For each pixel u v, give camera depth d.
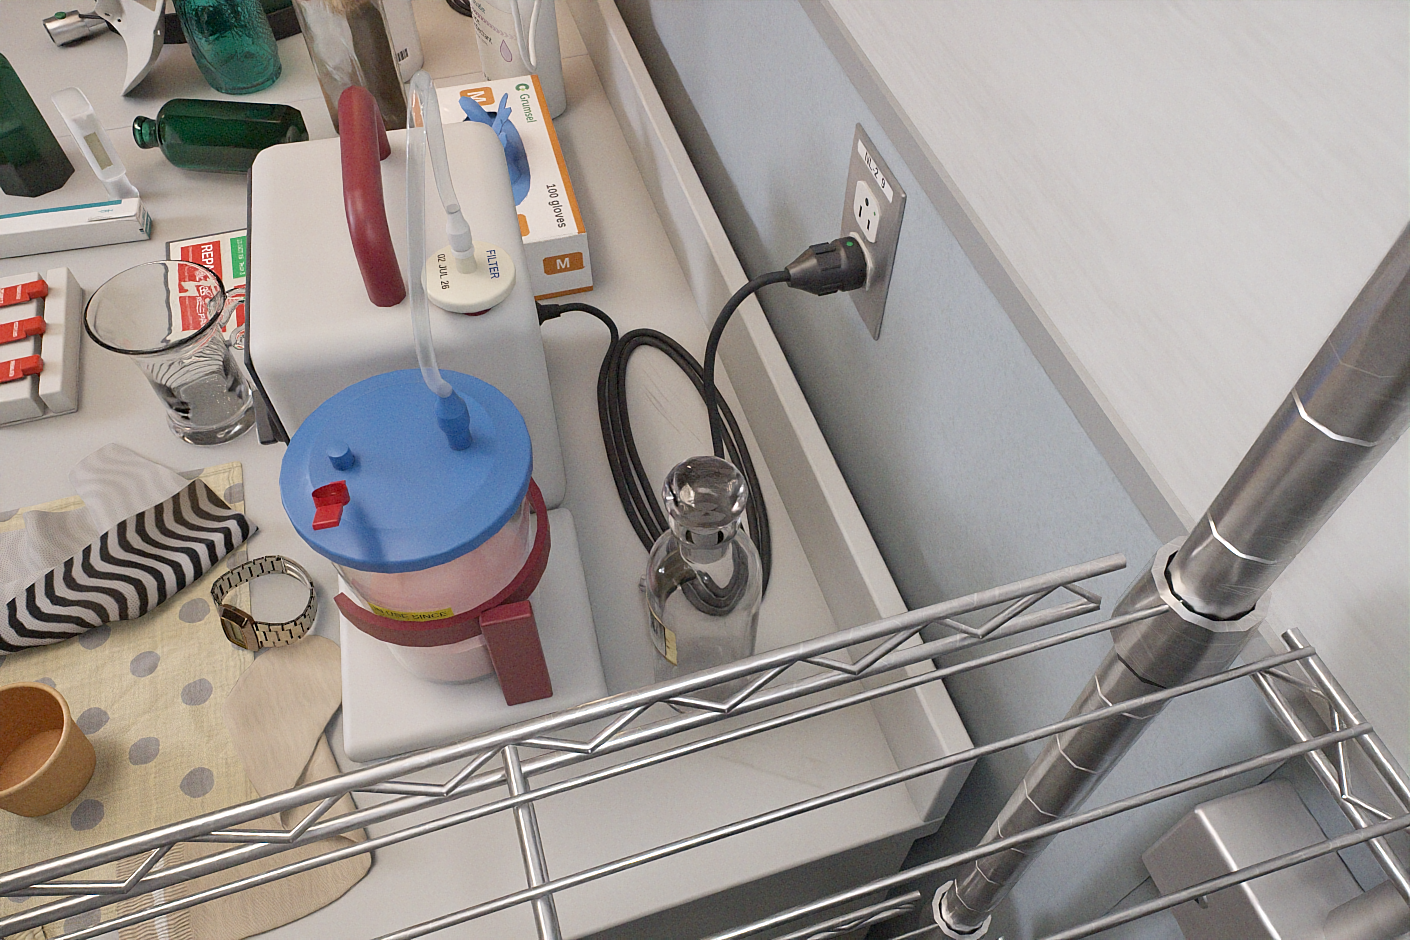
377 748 0.671
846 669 0.322
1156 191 0.382
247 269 0.665
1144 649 0.328
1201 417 0.388
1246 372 0.360
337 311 0.624
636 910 0.640
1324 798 0.374
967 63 0.488
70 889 0.277
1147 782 0.485
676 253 0.977
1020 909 0.673
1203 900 0.389
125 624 0.750
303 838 0.295
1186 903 0.404
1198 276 0.372
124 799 0.676
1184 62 0.354
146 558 0.762
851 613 0.709
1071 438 0.476
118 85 1.131
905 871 0.266
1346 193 0.305
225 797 0.678
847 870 0.748
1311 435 0.248
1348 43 0.293
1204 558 0.295
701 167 1.001
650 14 1.052
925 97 0.535
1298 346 0.335
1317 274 0.321
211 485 0.823
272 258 0.650
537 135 0.981
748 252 0.914
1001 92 0.466
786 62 0.713
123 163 1.055
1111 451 0.443
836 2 0.613
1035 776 0.440
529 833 0.273
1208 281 0.367
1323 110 0.306
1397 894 0.321
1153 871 0.421
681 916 0.706
